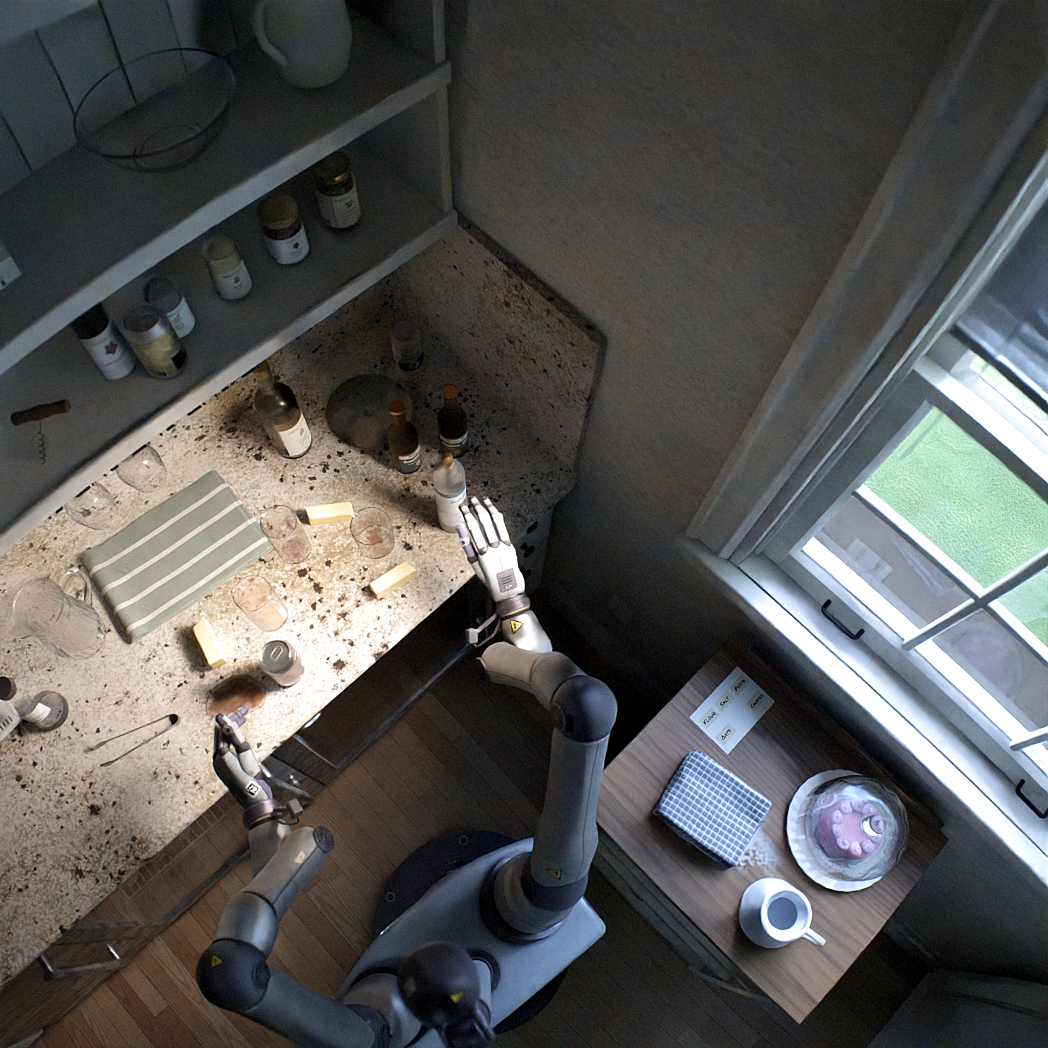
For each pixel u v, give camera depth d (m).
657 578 1.877
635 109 0.983
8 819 1.431
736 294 1.068
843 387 1.012
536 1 0.975
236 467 1.751
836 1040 2.130
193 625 1.607
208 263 1.251
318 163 1.298
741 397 1.202
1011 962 1.754
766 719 1.645
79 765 1.485
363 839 2.313
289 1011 1.063
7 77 0.922
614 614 2.271
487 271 1.488
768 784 1.594
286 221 1.273
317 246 1.385
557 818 1.272
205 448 1.766
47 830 1.430
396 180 1.454
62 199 1.028
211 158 1.062
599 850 1.949
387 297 1.899
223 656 1.559
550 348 1.499
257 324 1.315
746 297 1.057
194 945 2.166
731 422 1.262
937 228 0.766
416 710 2.466
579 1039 2.123
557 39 0.997
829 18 0.708
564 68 1.025
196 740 1.519
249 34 1.159
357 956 2.186
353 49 1.163
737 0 0.769
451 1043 0.840
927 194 0.748
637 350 1.326
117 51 1.016
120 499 1.701
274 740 1.527
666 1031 2.139
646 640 2.213
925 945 2.101
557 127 1.114
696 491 1.481
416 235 1.399
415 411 1.828
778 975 1.451
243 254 1.372
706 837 1.488
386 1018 1.303
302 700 1.559
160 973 2.124
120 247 0.995
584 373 1.464
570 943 1.503
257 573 1.657
